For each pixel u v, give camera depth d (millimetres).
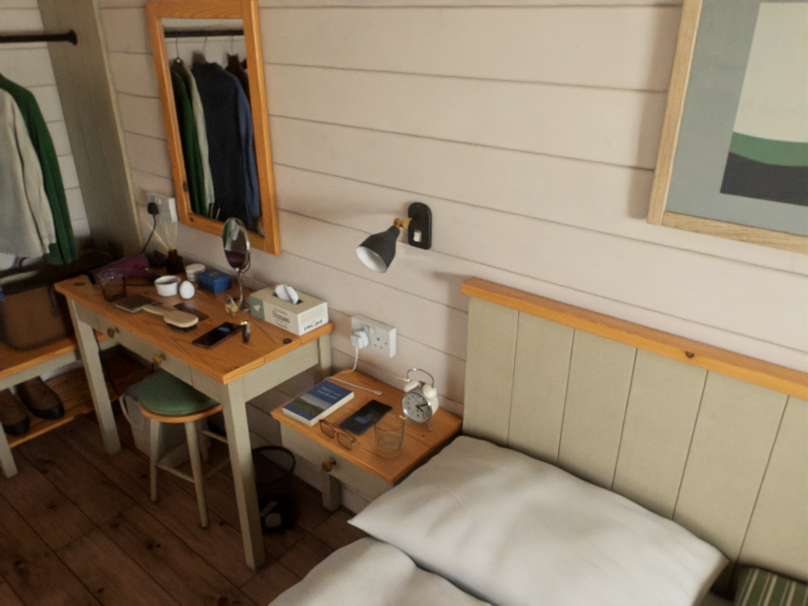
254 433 2553
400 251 1686
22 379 2372
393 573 1265
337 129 1683
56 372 2912
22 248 2343
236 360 1748
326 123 1705
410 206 1592
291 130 1799
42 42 2501
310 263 1950
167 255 2500
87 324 2249
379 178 1646
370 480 1610
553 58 1243
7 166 2194
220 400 1794
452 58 1387
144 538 2158
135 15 2095
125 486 2395
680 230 1199
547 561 1194
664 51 1112
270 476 2446
